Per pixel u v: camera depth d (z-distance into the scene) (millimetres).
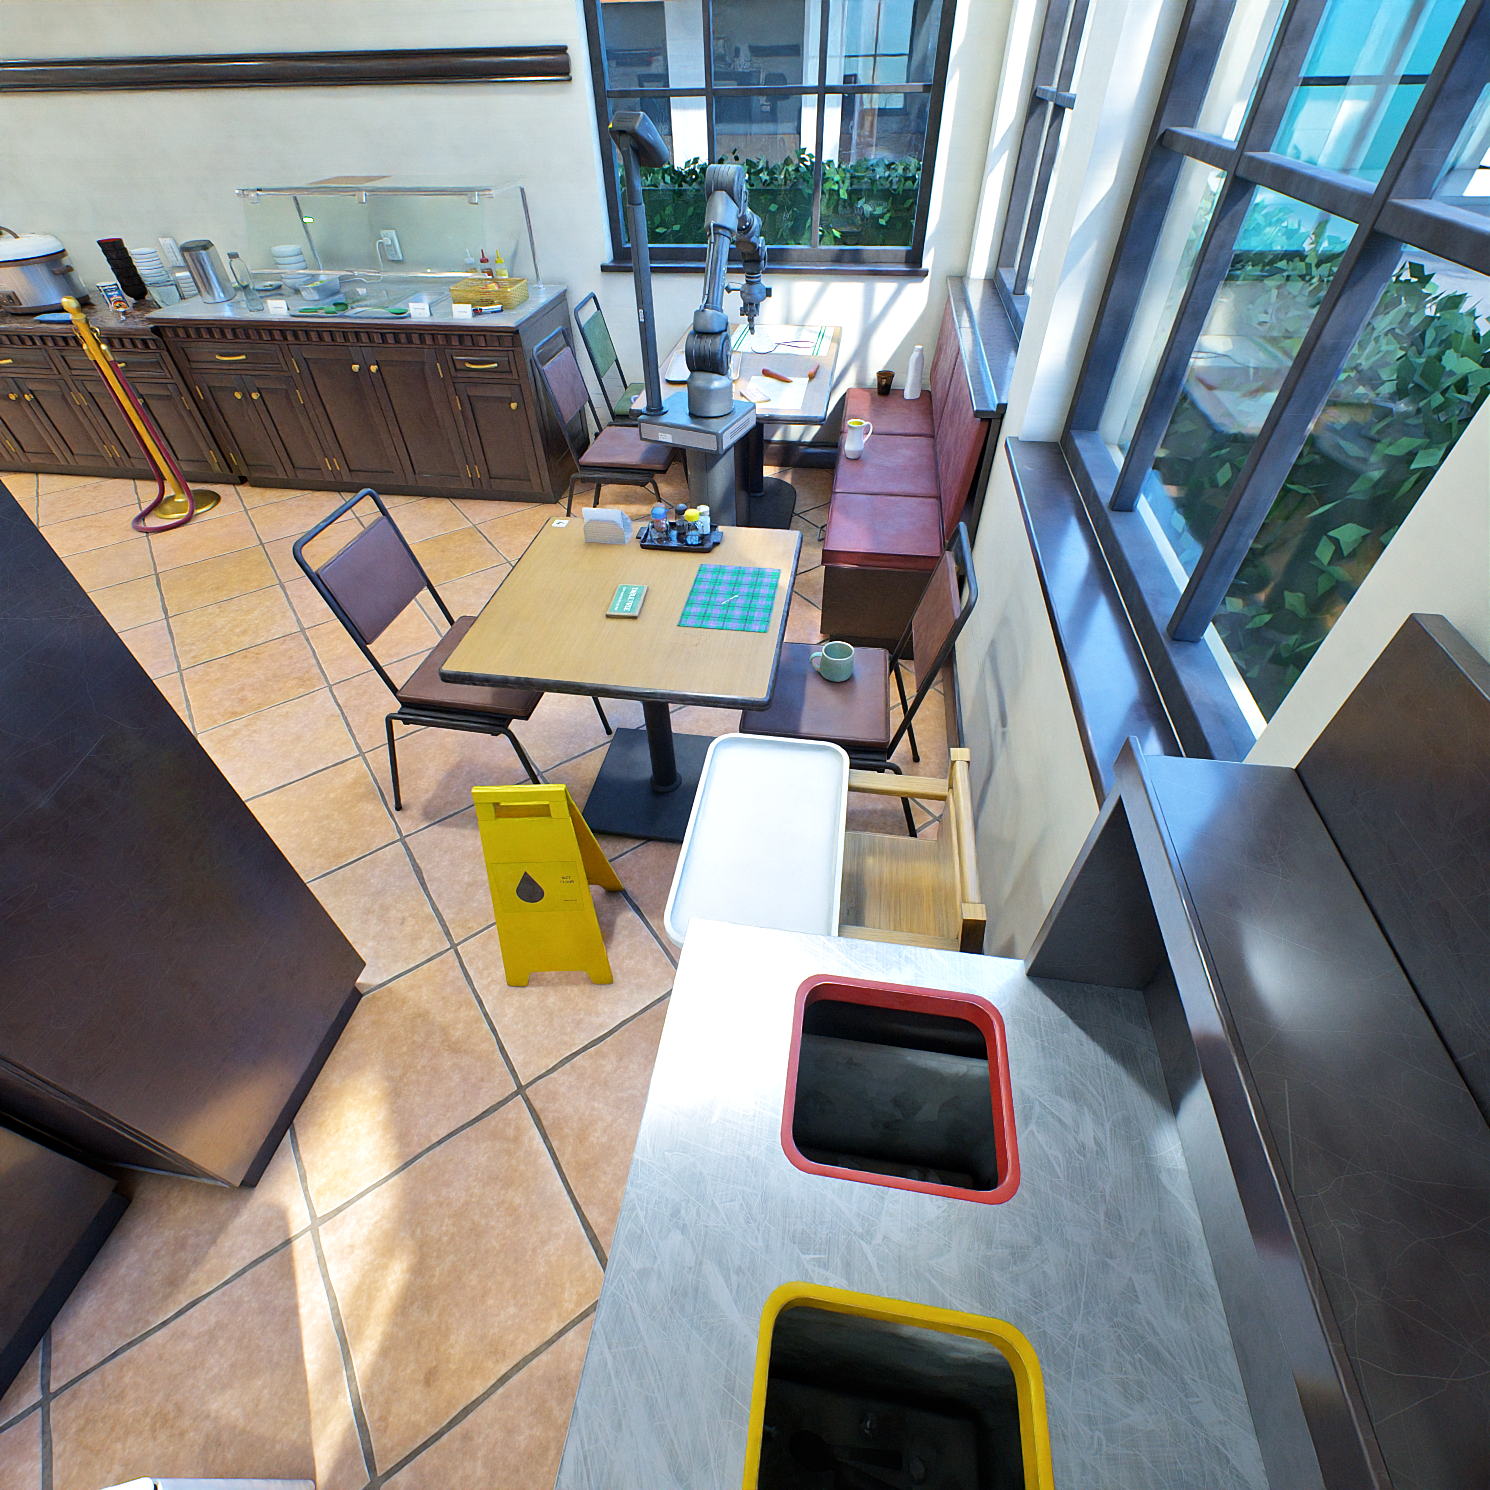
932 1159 1216
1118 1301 619
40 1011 1040
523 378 3278
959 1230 658
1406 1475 299
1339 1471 303
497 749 2442
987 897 1729
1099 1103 734
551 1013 1770
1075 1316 612
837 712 1843
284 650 2872
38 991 1035
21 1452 1228
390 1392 1274
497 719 1918
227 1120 1403
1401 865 471
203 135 3387
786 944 870
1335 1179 376
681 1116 732
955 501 2315
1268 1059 421
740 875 1192
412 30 3012
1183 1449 553
